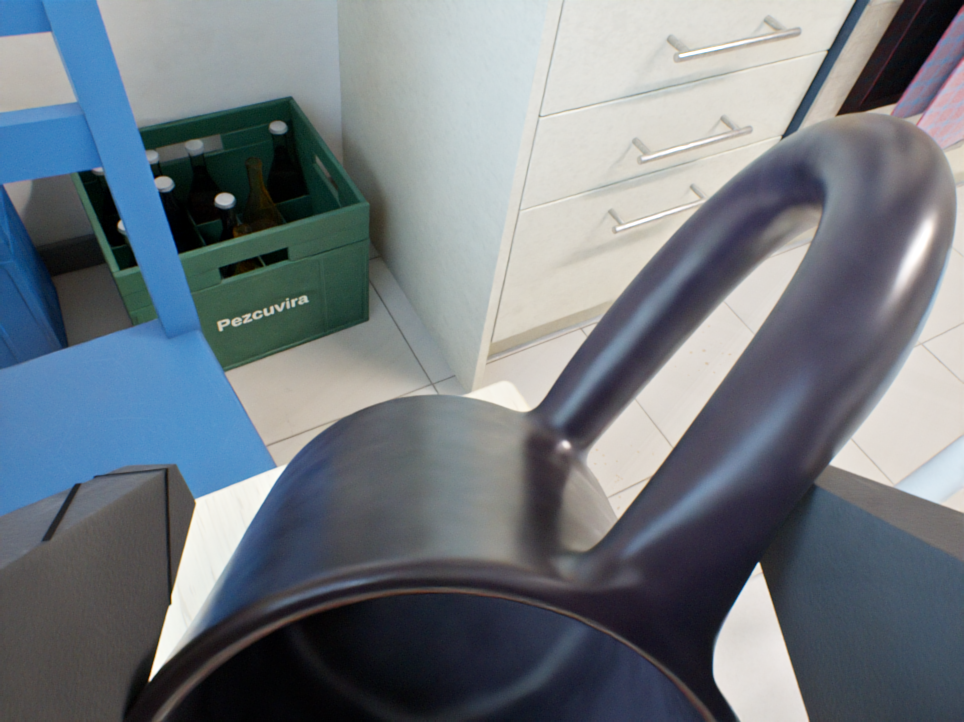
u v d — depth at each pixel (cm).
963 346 155.3
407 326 139.1
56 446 66.6
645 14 81.2
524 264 106.8
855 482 8.5
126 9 108.4
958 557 6.0
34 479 64.5
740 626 64.7
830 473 8.9
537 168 91.9
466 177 102.5
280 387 127.3
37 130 55.8
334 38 128.5
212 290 111.5
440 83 99.9
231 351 124.5
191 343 75.3
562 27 76.7
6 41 103.9
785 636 9.2
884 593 7.0
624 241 116.0
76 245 132.6
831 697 8.0
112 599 7.8
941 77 116.5
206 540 34.2
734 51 93.8
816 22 97.8
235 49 121.2
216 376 73.3
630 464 127.0
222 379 73.2
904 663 6.7
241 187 137.6
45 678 6.5
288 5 120.0
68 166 59.1
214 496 35.6
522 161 89.5
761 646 63.9
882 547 7.1
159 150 128.1
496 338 119.1
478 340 118.4
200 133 124.8
